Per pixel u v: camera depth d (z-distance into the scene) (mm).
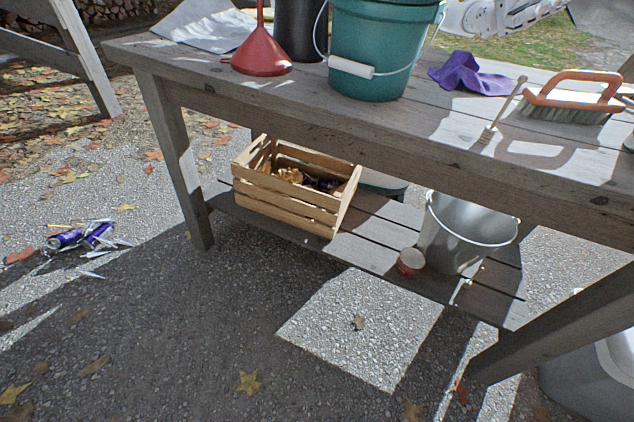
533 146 489
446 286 923
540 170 437
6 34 1760
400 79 541
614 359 751
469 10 831
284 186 921
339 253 981
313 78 622
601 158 477
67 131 1742
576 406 898
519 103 623
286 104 550
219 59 653
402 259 933
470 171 481
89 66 1680
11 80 2112
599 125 570
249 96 575
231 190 1158
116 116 1921
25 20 2694
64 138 1692
